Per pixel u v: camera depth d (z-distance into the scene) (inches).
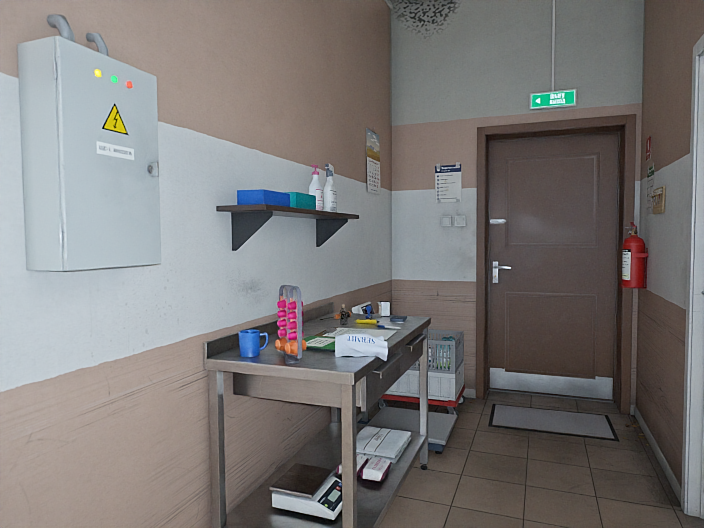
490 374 163.54
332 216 95.12
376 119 146.34
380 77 149.52
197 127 70.48
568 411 142.72
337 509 75.48
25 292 47.21
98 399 55.14
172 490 66.44
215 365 71.16
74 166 45.89
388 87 157.36
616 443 120.76
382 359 74.88
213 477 72.84
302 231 101.79
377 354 72.55
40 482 48.83
